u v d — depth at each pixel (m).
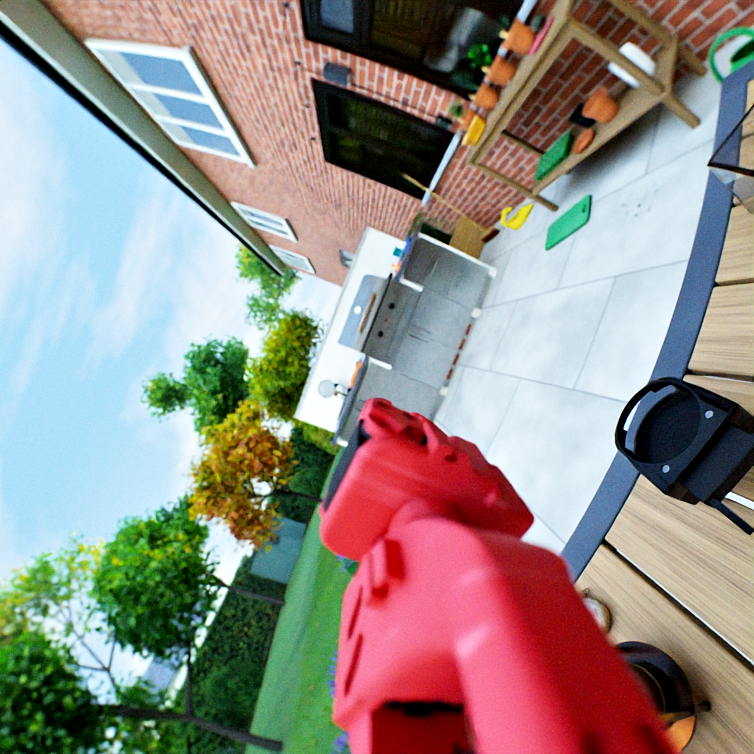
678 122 0.886
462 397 2.392
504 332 2.068
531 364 1.608
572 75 1.154
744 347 0.163
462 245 3.226
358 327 2.653
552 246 1.734
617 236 1.184
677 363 0.218
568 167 1.386
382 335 2.583
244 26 1.439
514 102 1.153
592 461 0.989
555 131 1.574
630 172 1.164
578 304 1.356
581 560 0.245
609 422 0.973
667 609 0.155
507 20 0.954
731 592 0.122
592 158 1.523
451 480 0.077
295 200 4.461
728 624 0.115
